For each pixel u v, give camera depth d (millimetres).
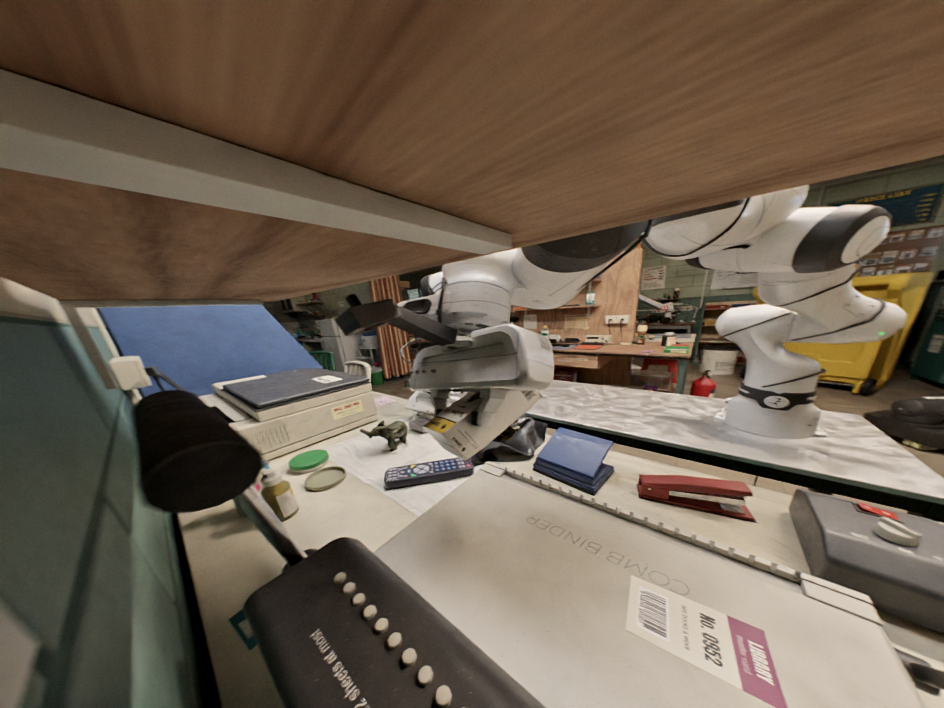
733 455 568
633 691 180
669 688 181
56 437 204
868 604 222
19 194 84
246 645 266
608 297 2360
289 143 68
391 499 467
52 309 371
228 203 79
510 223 141
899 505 451
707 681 183
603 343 2177
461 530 322
